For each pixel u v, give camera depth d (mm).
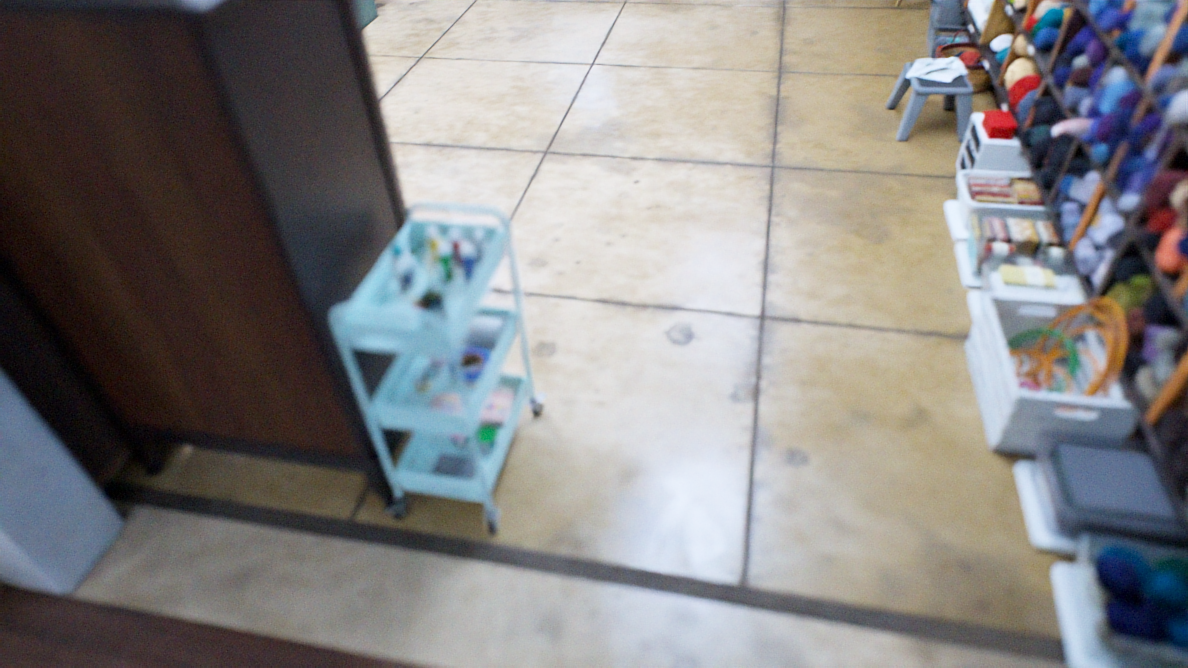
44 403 1933
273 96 1445
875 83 4148
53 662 1867
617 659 1803
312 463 2054
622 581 1958
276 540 2099
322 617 1920
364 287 1740
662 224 3200
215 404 1973
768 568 1965
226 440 2067
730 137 3758
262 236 1525
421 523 2119
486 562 2018
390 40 4985
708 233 3134
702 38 4765
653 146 3725
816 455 2236
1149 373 1946
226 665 1838
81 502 2006
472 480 2079
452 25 5155
